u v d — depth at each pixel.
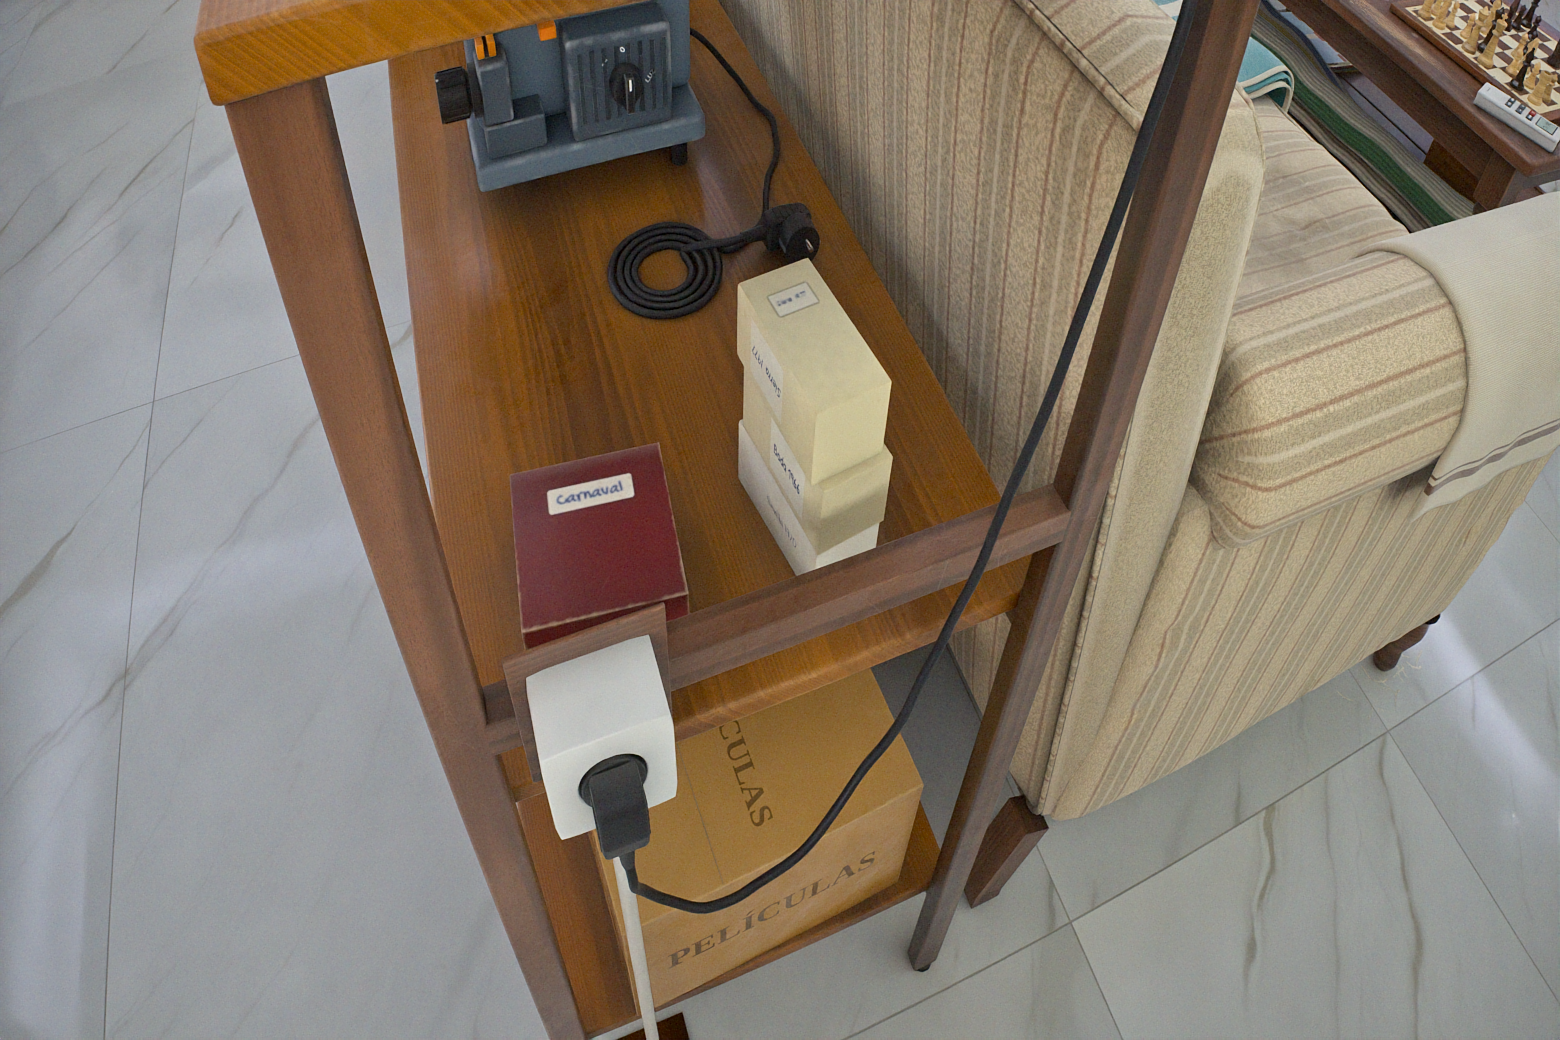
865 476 0.608
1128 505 0.694
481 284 0.859
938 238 0.822
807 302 0.614
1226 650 0.902
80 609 1.326
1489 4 1.677
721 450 0.751
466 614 0.659
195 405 1.571
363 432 0.363
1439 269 0.746
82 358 1.638
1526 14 1.624
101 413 1.558
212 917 1.084
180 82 2.212
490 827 0.563
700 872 0.803
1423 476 0.856
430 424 0.760
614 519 0.631
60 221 1.885
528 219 0.915
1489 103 1.428
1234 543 0.734
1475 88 1.485
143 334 1.675
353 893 1.114
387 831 1.161
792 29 1.051
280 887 1.111
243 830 1.150
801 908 0.904
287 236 0.304
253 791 1.180
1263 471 0.685
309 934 1.081
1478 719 1.272
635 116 0.904
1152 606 0.802
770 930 0.904
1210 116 0.433
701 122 0.935
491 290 0.855
